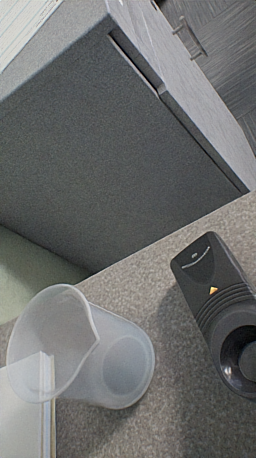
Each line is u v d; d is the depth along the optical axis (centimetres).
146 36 80.9
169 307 35.5
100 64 68.6
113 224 101.3
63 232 100.7
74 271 111.0
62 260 108.9
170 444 30.8
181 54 110.0
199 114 90.4
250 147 153.3
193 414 30.7
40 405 36.5
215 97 128.9
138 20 81.5
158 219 102.5
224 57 180.6
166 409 32.0
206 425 29.9
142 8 91.7
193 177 92.8
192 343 33.0
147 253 39.3
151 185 92.7
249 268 32.9
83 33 64.1
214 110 113.4
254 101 161.2
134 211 98.7
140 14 86.3
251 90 164.4
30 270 97.0
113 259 113.0
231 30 185.1
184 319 34.2
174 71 89.2
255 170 126.9
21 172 83.9
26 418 36.6
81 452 34.7
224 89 172.8
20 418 37.0
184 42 200.4
